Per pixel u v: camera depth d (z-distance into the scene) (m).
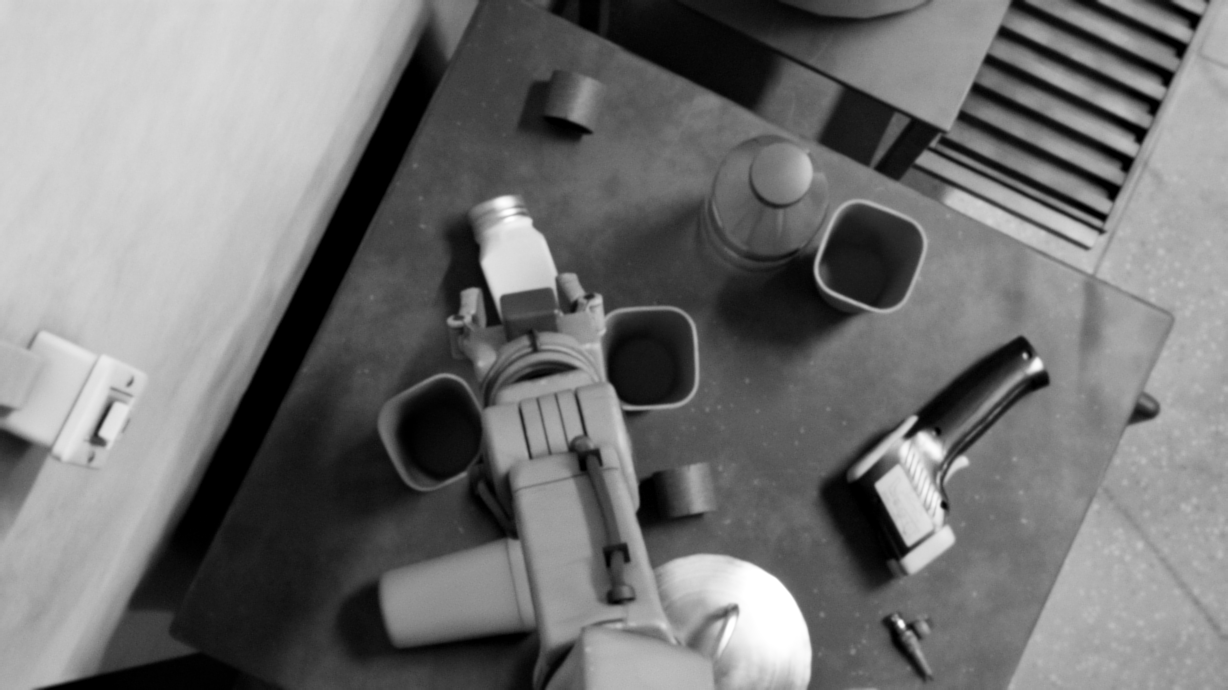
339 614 1.528
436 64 1.761
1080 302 1.558
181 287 1.260
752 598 1.431
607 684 0.964
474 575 1.474
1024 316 1.556
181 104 1.082
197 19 1.041
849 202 1.460
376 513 1.535
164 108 1.056
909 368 1.551
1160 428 2.397
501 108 1.562
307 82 1.332
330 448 1.538
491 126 1.560
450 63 1.566
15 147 0.877
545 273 1.503
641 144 1.562
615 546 1.046
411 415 1.516
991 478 1.546
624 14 2.425
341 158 1.551
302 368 1.543
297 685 1.523
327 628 1.527
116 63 0.952
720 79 2.252
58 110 0.906
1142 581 2.382
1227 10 2.439
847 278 1.553
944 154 1.982
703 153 1.562
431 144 1.558
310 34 1.282
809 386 1.549
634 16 2.256
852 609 1.536
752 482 1.542
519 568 1.470
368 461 1.538
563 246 1.554
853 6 1.754
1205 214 2.419
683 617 1.426
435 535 1.534
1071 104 2.007
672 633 1.013
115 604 1.511
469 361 1.545
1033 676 2.370
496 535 1.535
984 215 2.414
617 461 1.145
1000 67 2.008
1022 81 2.007
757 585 1.434
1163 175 2.421
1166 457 2.394
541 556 1.067
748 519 1.540
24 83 0.853
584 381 1.248
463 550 1.495
